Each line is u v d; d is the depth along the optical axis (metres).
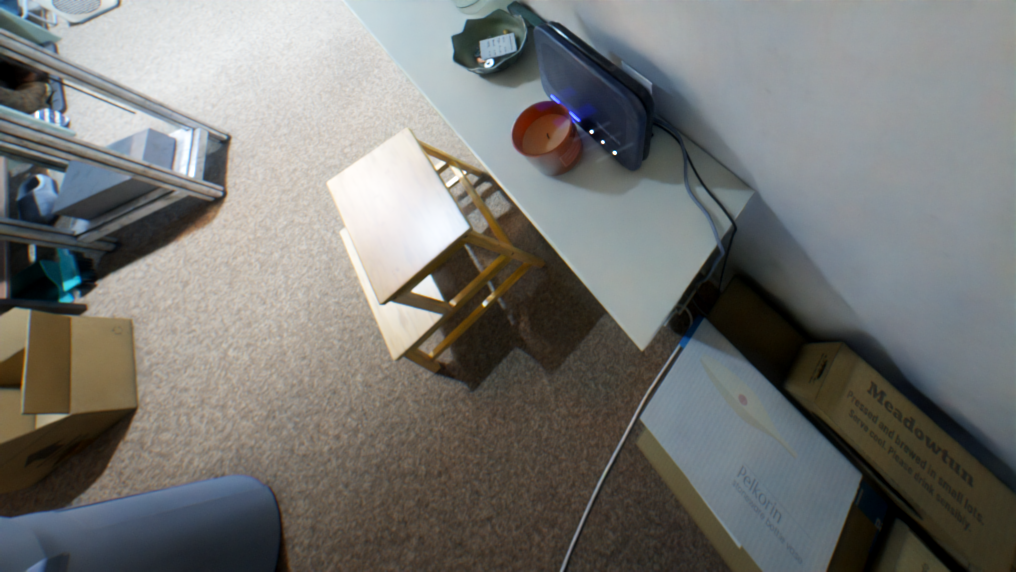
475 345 1.237
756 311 0.837
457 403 1.154
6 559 0.642
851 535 0.643
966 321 0.369
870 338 0.594
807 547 0.576
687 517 0.999
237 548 0.913
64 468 1.105
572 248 0.491
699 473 0.626
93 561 0.718
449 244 0.966
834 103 0.297
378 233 0.989
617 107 0.467
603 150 0.570
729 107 0.422
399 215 1.015
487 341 1.243
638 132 0.465
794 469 0.624
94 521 0.775
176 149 1.547
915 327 0.456
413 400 1.162
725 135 0.478
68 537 0.721
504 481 1.052
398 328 1.066
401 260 0.949
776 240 0.603
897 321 0.481
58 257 1.456
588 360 1.202
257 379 1.208
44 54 1.235
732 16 0.315
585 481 1.046
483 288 1.334
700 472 0.626
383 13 0.765
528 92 0.637
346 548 0.992
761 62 0.328
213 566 0.859
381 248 0.967
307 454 1.101
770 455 0.634
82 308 1.334
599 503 1.020
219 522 0.911
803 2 0.253
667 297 0.455
